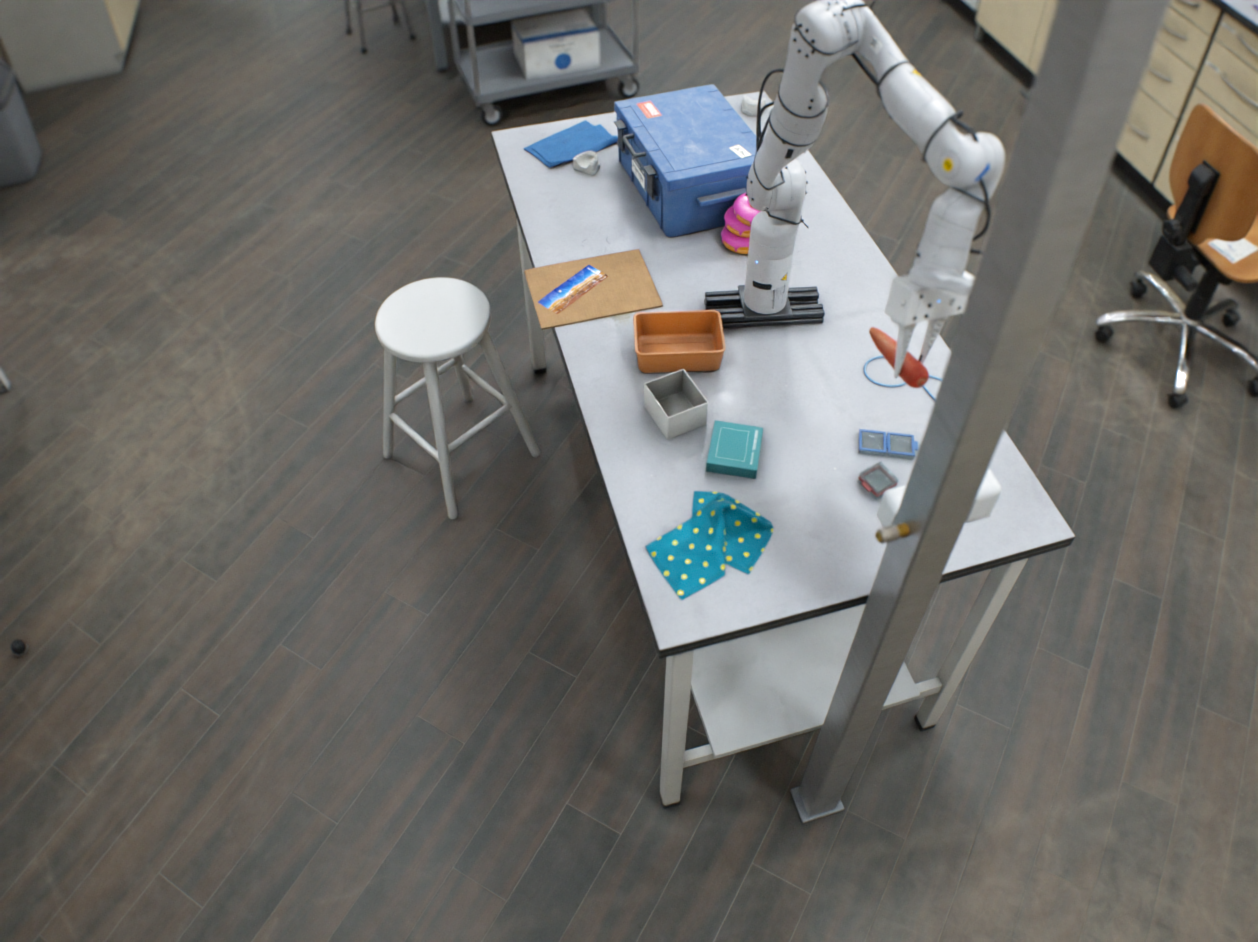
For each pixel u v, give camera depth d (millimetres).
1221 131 2513
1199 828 2152
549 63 4073
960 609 2563
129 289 3449
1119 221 3708
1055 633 2510
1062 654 2469
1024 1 4212
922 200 3773
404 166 3934
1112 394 3083
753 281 1952
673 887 2101
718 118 2264
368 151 4015
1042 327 1058
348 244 3596
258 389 3104
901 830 2178
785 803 2225
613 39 4339
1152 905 2041
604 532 2733
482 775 2272
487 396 3077
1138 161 3754
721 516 1662
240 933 2019
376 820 2197
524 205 2312
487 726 2354
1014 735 2325
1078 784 2237
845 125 4134
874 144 4037
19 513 2773
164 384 3124
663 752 2025
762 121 2563
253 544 2705
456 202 3762
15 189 3918
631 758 2301
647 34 4690
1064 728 2333
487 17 3732
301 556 2679
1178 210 2725
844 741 1869
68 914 2026
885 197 3783
